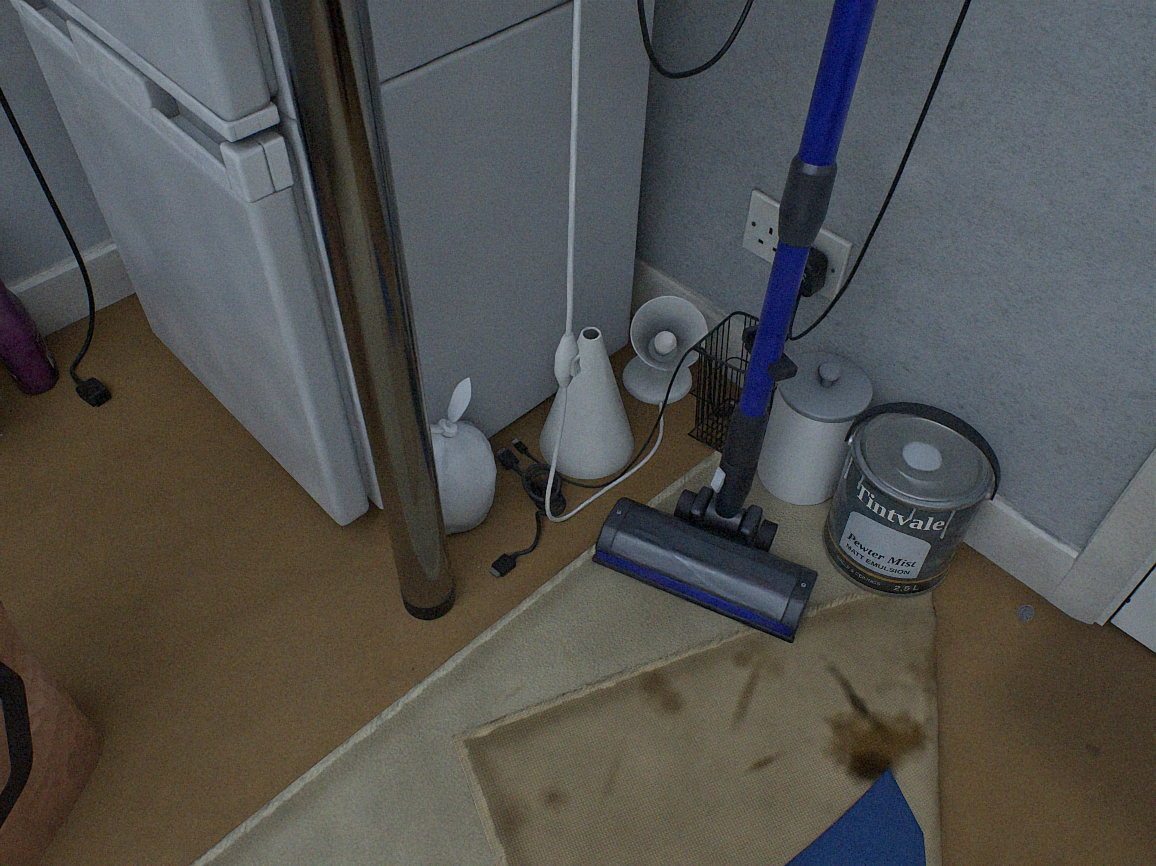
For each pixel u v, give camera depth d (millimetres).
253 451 1303
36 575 1174
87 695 1075
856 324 1182
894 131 1003
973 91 917
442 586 1102
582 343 1168
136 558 1192
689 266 1356
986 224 981
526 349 1233
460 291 1077
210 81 741
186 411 1348
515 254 1108
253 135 806
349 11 602
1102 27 806
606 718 1051
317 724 1057
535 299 1185
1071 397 1014
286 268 886
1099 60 821
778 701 1066
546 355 1274
